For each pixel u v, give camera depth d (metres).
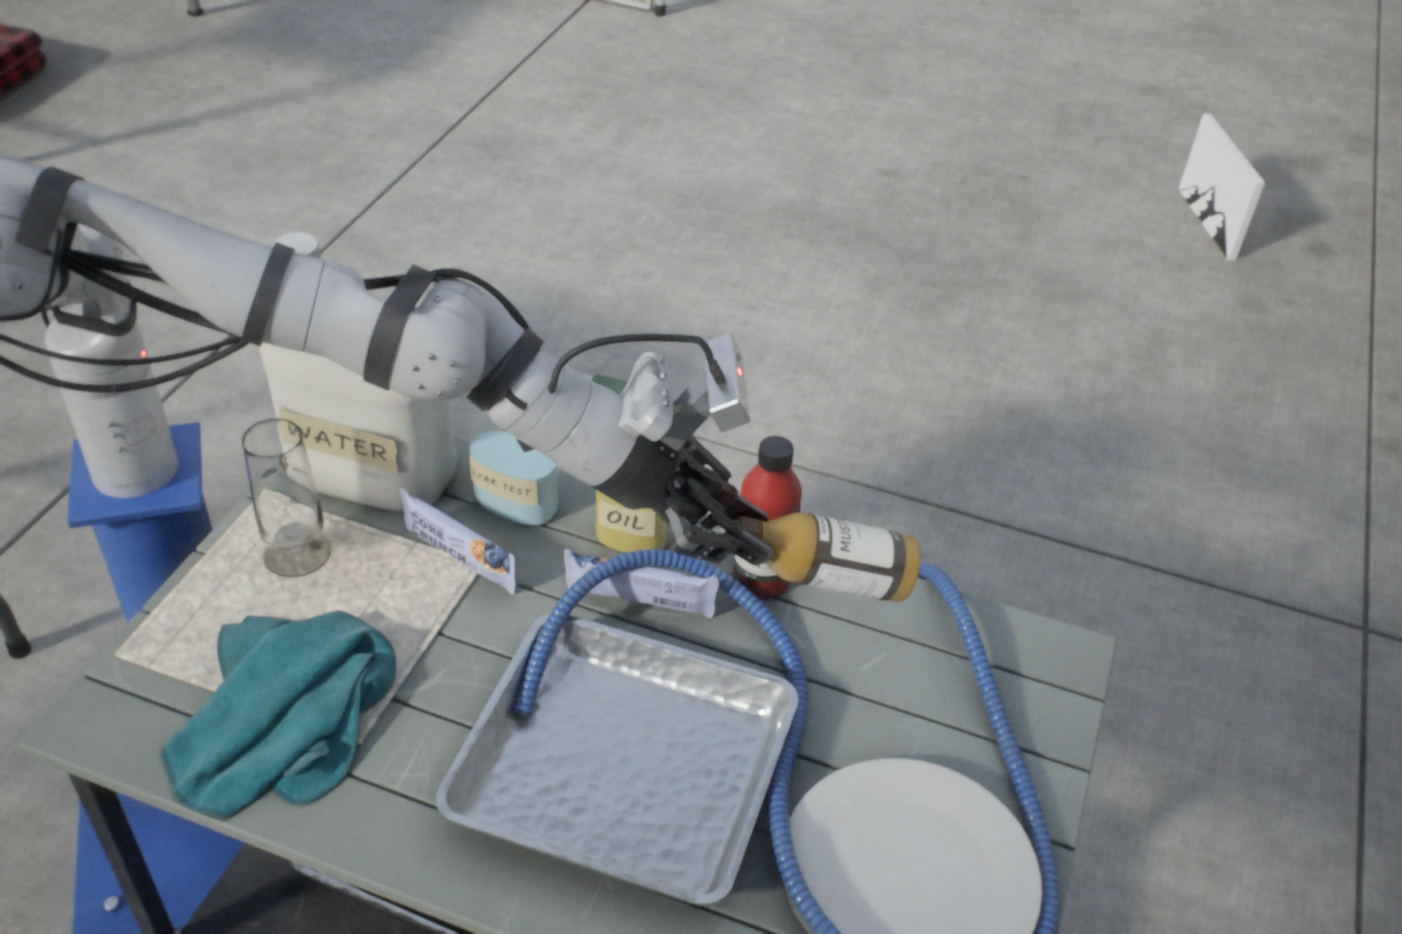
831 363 2.737
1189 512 2.469
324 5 3.806
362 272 2.889
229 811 1.218
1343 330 2.902
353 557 1.451
